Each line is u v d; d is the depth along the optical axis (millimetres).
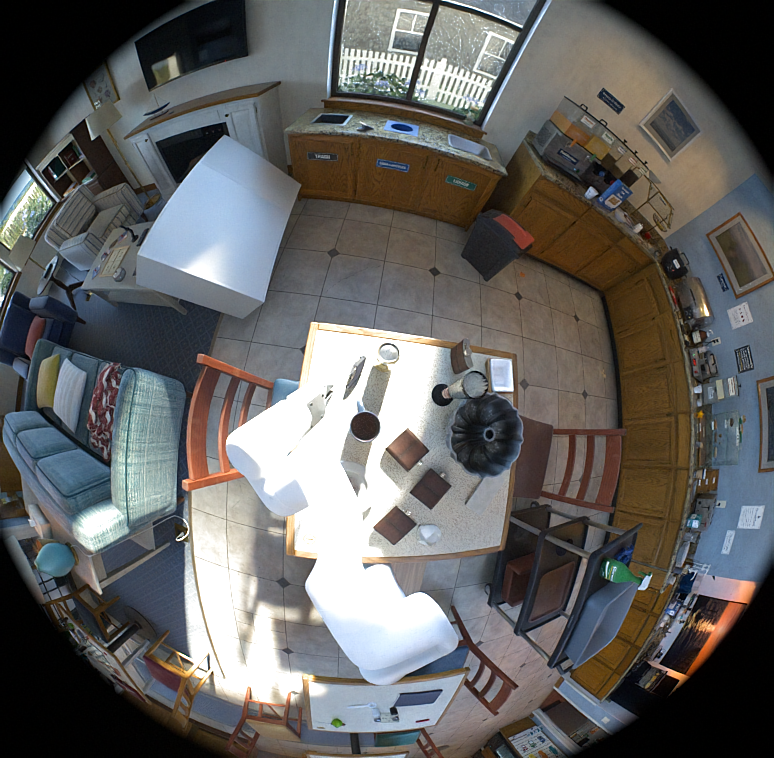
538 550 906
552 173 1084
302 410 370
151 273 756
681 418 1055
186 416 1199
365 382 715
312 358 702
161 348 1243
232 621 874
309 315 1499
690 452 902
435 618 191
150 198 1398
